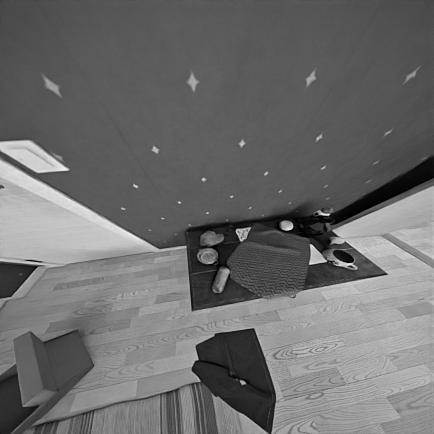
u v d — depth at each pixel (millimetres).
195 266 579
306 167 465
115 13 161
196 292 496
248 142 344
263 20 181
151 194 469
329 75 246
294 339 689
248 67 220
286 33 194
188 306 823
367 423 502
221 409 532
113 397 570
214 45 194
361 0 179
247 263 576
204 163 383
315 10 180
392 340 673
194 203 562
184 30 179
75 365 598
